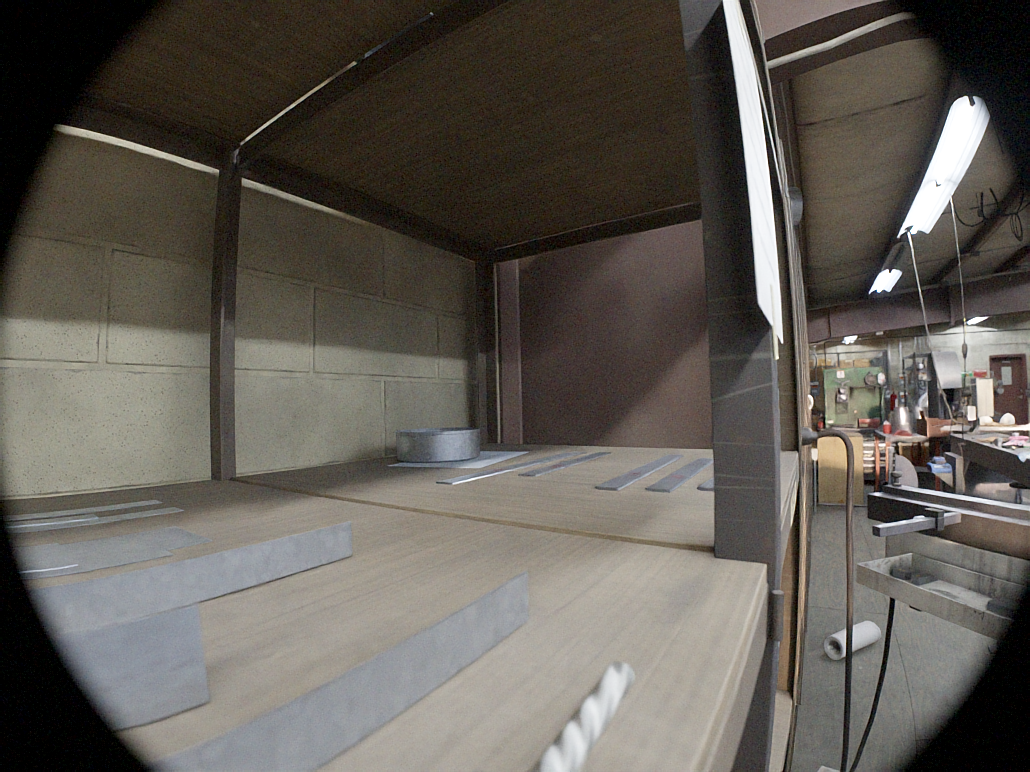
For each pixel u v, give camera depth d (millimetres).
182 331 691
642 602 233
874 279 5609
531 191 915
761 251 240
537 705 151
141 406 637
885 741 1303
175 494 541
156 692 128
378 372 1025
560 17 474
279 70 528
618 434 1302
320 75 547
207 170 721
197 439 705
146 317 646
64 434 547
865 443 5717
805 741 1401
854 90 2110
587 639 197
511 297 1462
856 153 2708
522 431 1473
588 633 202
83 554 287
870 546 3364
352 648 190
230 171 674
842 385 5773
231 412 703
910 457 4713
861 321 6854
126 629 124
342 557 307
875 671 1748
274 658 179
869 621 1998
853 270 5584
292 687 159
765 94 893
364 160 769
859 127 2434
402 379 1089
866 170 2906
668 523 385
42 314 525
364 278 1002
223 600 234
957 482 2884
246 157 671
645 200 965
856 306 6893
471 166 809
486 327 1267
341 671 172
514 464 773
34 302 515
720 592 239
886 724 1394
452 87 591
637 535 354
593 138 727
